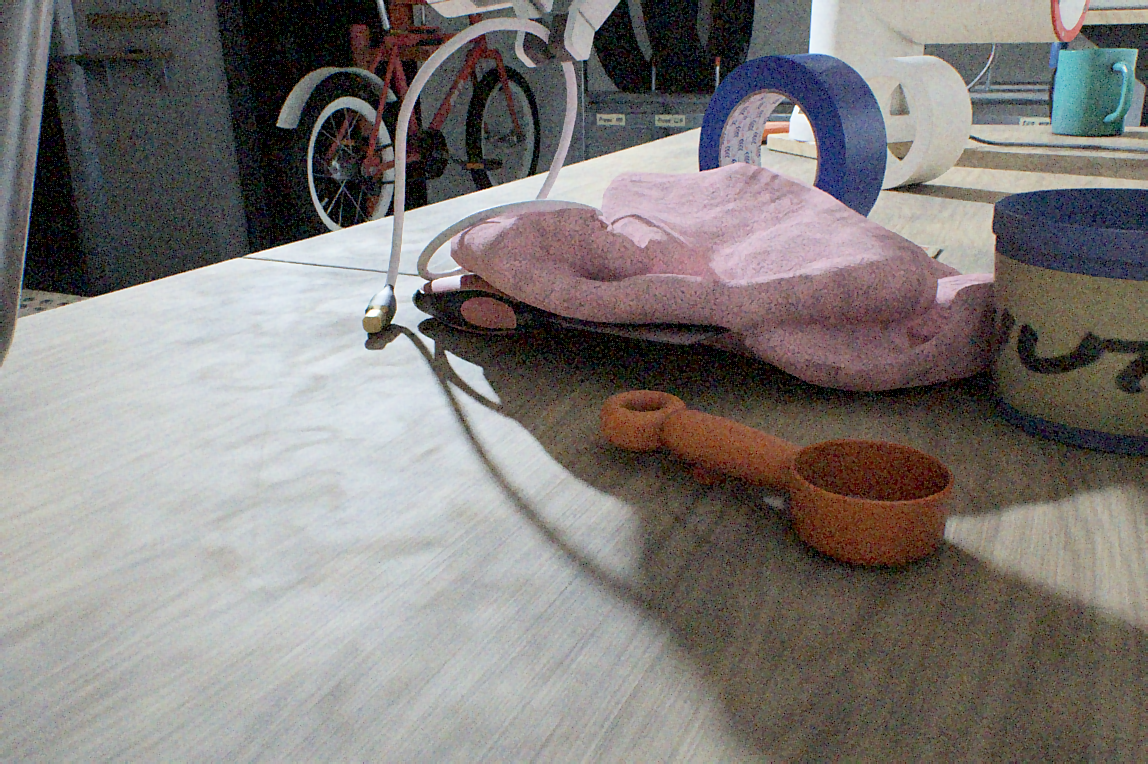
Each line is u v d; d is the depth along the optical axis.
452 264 0.639
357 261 0.652
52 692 0.230
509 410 0.391
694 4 2.777
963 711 0.217
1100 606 0.254
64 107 3.996
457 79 2.701
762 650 0.238
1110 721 0.213
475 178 2.846
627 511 0.307
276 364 0.452
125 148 4.032
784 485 0.296
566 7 3.058
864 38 1.036
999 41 0.993
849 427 0.367
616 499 0.315
